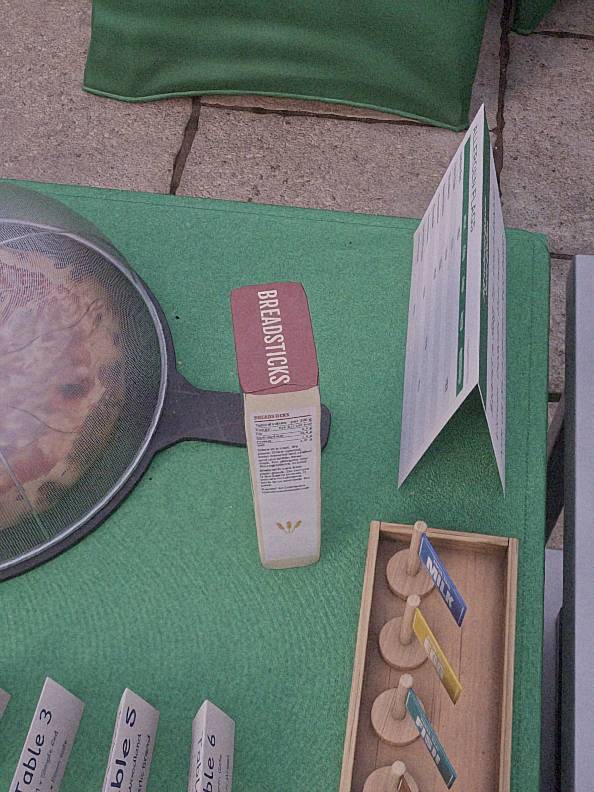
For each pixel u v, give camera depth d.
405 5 1.767
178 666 0.710
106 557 0.753
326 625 0.724
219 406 0.811
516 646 0.714
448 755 0.670
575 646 0.716
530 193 1.926
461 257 0.741
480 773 0.664
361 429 0.807
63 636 0.722
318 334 0.856
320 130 2.023
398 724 0.669
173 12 1.853
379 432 0.805
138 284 0.870
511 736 0.660
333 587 0.738
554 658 1.267
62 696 0.669
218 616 0.728
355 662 0.687
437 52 1.850
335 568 0.746
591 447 0.797
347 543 0.756
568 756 0.686
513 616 0.702
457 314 0.720
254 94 1.994
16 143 2.017
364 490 0.779
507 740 0.658
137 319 0.777
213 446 0.801
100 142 2.015
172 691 0.701
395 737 0.666
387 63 1.885
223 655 0.713
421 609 0.723
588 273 0.887
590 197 1.919
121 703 0.658
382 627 0.706
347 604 0.732
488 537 0.733
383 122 2.037
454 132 2.014
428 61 1.871
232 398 0.815
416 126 2.024
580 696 0.696
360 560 0.749
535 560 0.747
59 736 0.666
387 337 0.853
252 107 2.062
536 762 0.673
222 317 0.867
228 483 0.784
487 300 0.721
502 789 0.643
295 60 1.907
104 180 1.961
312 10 1.798
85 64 2.099
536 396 0.820
